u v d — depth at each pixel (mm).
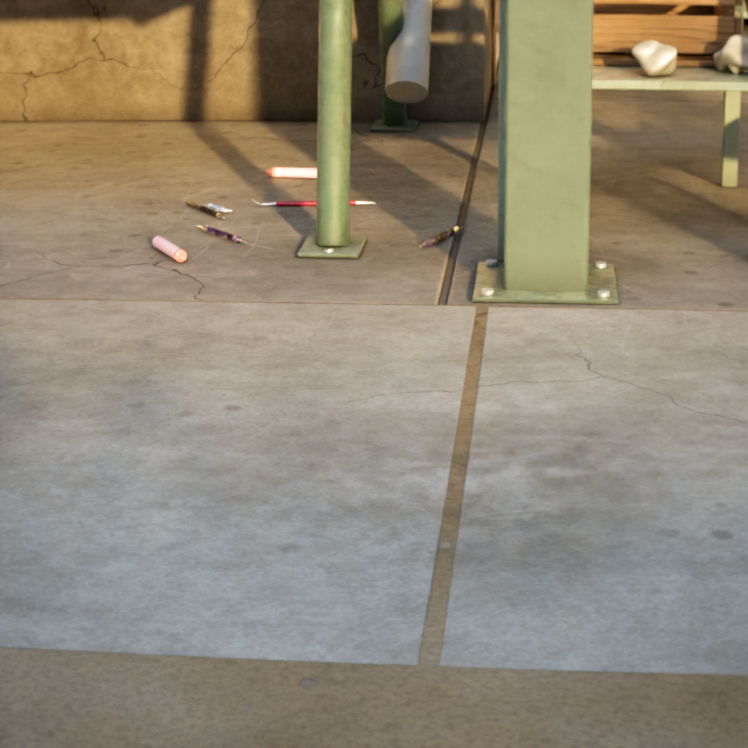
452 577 1268
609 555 1300
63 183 2677
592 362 1759
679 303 1974
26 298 2026
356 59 3148
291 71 3168
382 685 1112
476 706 1083
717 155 2834
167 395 1675
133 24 3171
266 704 1089
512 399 1651
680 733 1045
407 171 2723
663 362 1756
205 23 3157
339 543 1329
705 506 1389
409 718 1070
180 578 1270
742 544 1315
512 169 1970
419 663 1140
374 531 1351
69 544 1332
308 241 2254
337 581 1263
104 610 1219
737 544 1315
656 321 1898
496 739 1043
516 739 1042
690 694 1091
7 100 3241
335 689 1107
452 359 1774
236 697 1098
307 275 2114
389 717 1071
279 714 1077
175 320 1924
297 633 1183
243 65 3174
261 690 1107
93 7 3169
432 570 1280
